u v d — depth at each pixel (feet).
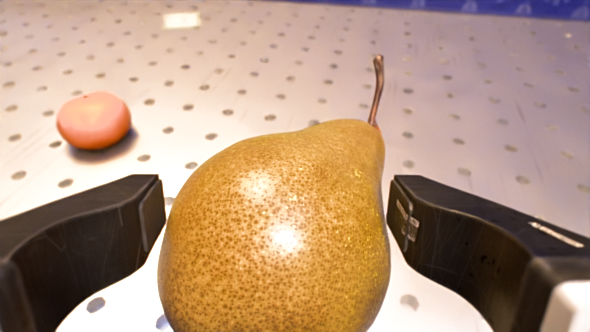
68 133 1.161
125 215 0.317
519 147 1.260
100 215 0.300
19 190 1.110
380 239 0.380
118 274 0.325
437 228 0.319
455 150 1.249
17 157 1.232
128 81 1.642
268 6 2.442
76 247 0.292
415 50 1.884
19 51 1.900
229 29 2.124
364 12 2.339
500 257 0.276
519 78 1.645
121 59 1.826
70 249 0.288
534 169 1.172
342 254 0.335
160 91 1.571
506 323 0.268
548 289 0.166
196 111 1.447
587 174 1.152
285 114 1.427
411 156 1.225
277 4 2.473
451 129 1.344
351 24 2.176
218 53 1.868
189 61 1.798
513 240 0.262
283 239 0.318
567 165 1.186
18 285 0.174
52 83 1.631
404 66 1.743
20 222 0.274
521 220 0.288
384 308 0.816
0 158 1.229
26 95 1.551
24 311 0.178
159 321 0.813
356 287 0.342
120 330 0.782
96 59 1.821
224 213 0.334
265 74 1.687
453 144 1.275
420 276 0.878
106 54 1.866
